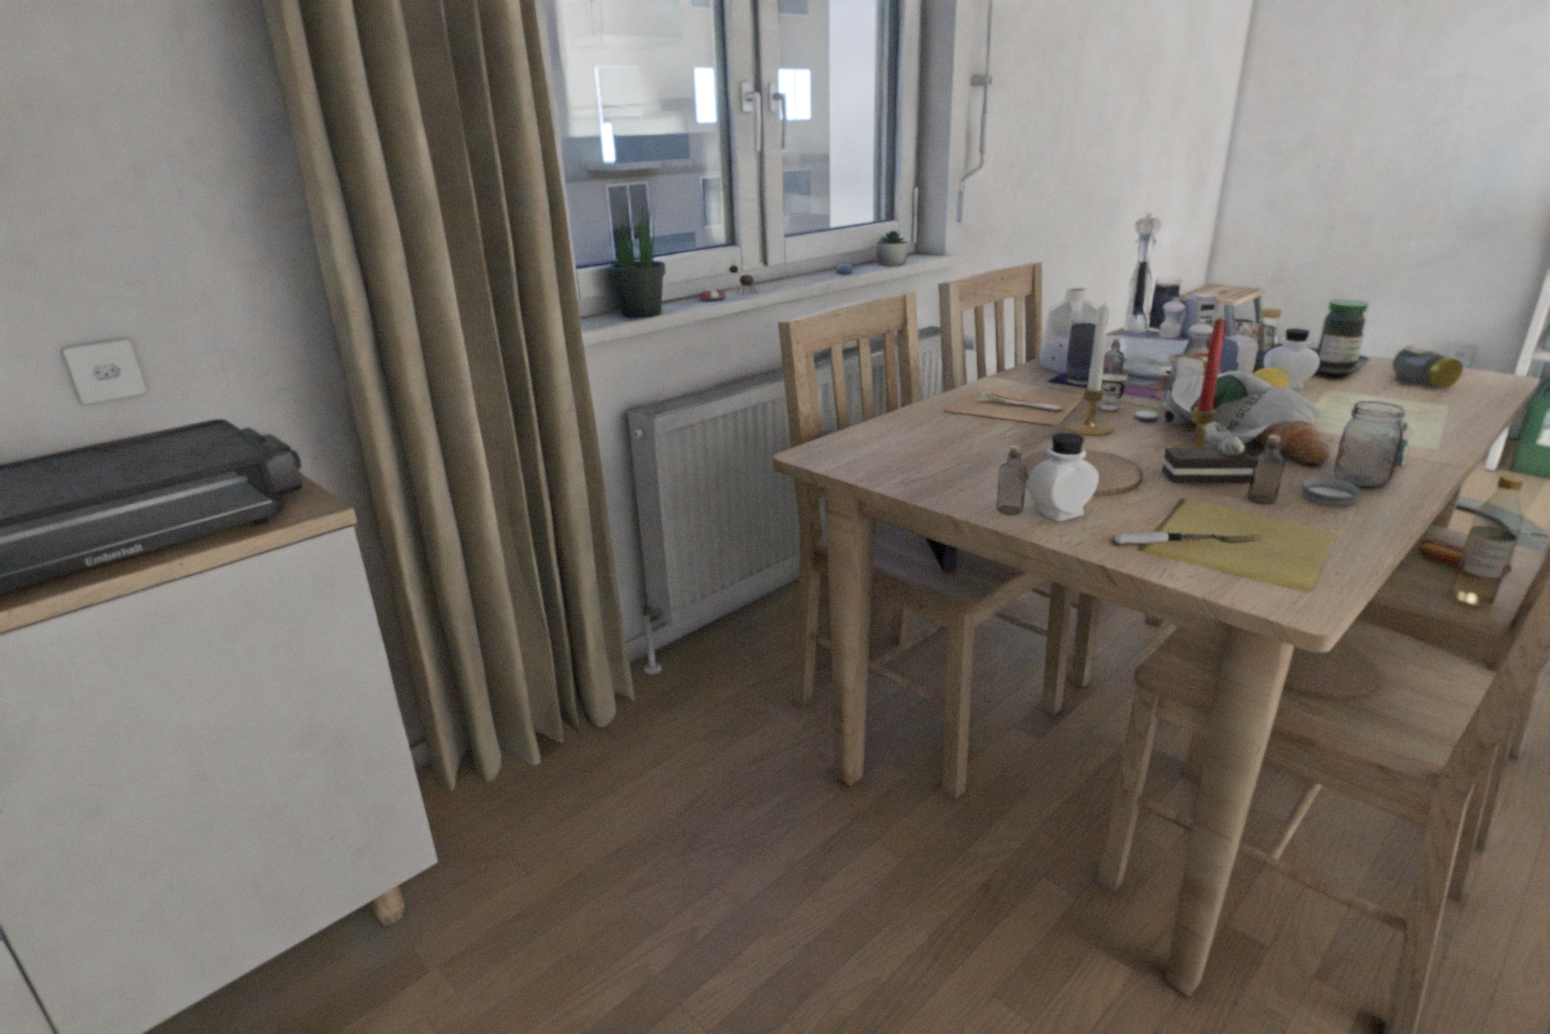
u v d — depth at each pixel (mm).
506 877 1676
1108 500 1358
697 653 2362
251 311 1505
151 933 1232
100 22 1271
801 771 1922
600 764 1964
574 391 1794
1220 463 1395
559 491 1766
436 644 1768
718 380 2291
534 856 1722
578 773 1938
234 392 1520
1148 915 1553
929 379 2726
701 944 1526
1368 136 3729
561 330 1656
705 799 1852
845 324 1906
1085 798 1821
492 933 1560
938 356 2722
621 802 1851
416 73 1426
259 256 1491
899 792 1853
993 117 2800
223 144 1413
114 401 1405
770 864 1685
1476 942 1483
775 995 1433
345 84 1303
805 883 1641
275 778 1296
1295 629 1014
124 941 1210
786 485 2393
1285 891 1591
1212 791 1253
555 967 1493
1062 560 1208
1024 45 2810
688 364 2206
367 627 1331
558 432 1705
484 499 1620
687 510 2167
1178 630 1546
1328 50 3735
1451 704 1335
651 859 1706
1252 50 3928
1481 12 3366
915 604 1763
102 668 1102
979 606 1664
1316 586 1098
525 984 1465
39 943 1138
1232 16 3772
